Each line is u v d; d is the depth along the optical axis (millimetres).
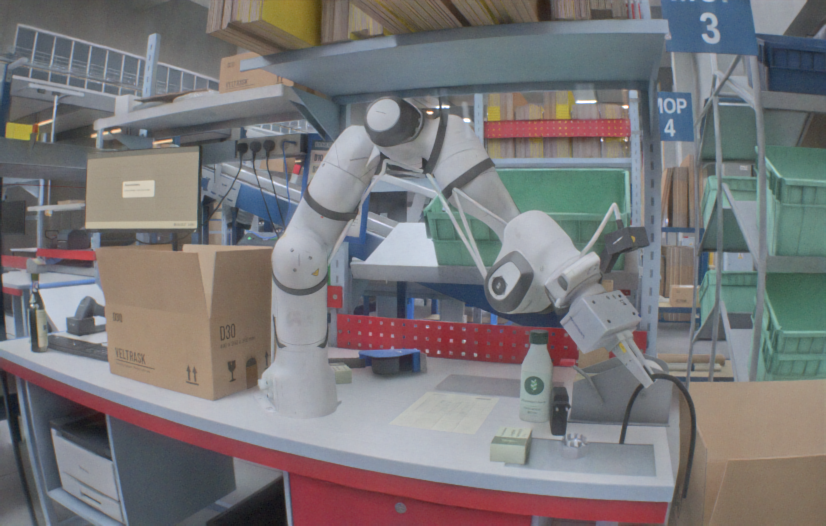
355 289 1860
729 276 2956
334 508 1005
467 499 880
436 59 1369
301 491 1031
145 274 1225
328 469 973
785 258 1576
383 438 1021
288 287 1083
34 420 1431
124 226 1936
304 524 1033
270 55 1302
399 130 1049
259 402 1177
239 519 1389
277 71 1454
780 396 1089
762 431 1088
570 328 845
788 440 1059
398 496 955
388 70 1476
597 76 1451
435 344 1691
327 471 974
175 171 1918
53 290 3322
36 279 1444
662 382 1032
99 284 3825
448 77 1545
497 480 855
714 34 1400
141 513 1321
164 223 1927
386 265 1777
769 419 1088
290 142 1766
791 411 1071
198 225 1922
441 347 1684
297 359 1122
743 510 729
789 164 1772
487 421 1119
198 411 1108
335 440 1002
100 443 1390
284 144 1836
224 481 1695
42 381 1325
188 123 2042
